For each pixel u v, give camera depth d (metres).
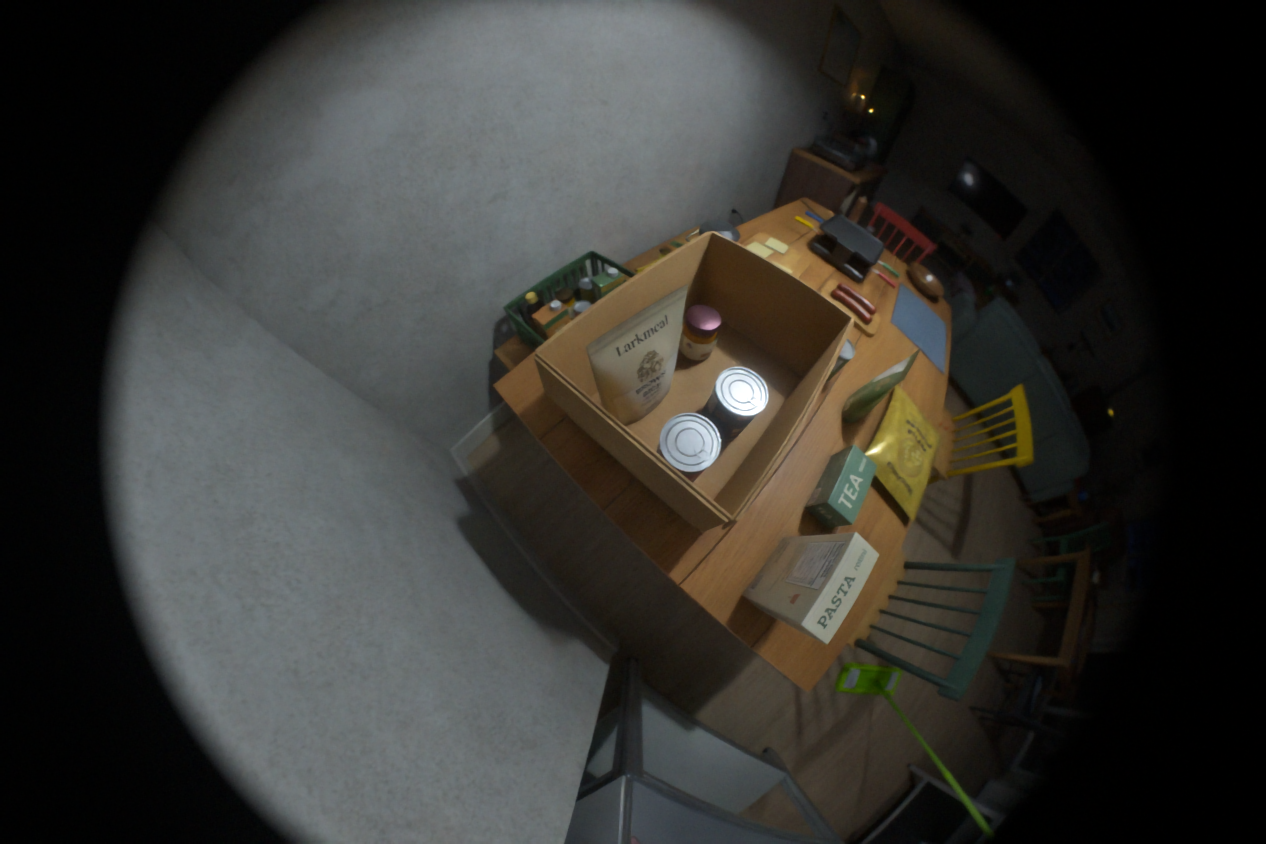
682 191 1.024
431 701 0.216
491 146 0.433
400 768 0.097
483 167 0.468
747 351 0.567
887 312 0.652
